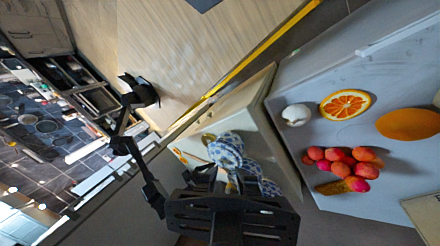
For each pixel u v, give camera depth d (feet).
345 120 0.815
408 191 0.888
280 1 0.735
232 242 0.292
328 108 0.810
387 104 0.671
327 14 2.106
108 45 5.940
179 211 0.407
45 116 7.474
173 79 1.637
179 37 1.215
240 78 3.597
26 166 6.568
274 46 2.739
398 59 0.565
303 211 1.783
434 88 0.564
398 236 1.165
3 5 4.611
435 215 0.763
